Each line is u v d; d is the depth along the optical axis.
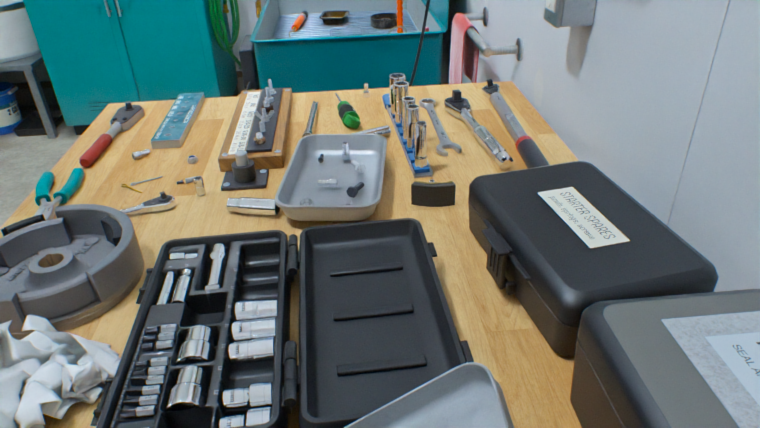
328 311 0.537
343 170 0.796
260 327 0.503
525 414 0.451
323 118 0.976
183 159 0.856
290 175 0.744
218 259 0.594
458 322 0.541
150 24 2.887
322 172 0.793
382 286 0.566
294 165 0.768
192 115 0.970
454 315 0.550
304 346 0.473
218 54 3.135
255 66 1.575
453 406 0.377
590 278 0.480
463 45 1.246
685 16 0.579
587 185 0.606
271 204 0.699
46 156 2.996
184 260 0.588
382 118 0.969
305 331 0.488
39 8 2.803
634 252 0.508
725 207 0.540
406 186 0.767
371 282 0.571
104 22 2.863
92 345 0.477
